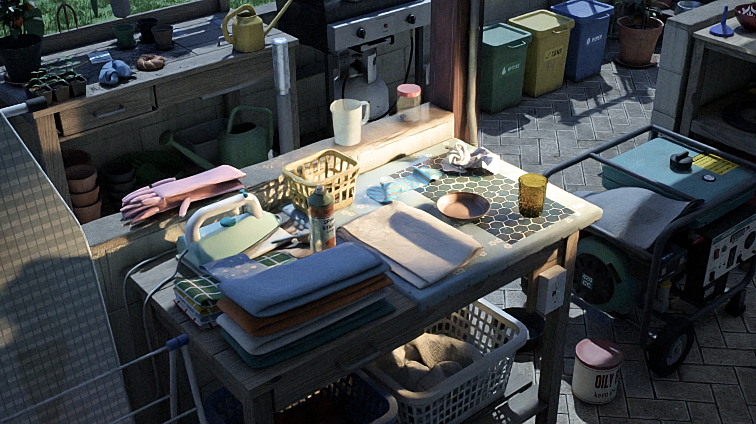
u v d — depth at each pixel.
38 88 3.333
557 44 5.287
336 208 2.544
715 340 3.434
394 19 4.276
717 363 3.323
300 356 2.036
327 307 2.045
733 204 3.297
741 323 3.522
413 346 2.849
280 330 1.974
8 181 2.024
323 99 4.862
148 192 2.384
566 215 2.527
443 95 2.949
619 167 3.328
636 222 3.135
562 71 5.432
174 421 2.166
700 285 3.393
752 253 3.449
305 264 2.097
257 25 3.735
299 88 4.731
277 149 4.744
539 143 4.875
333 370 2.150
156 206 2.374
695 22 3.645
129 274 2.315
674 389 3.204
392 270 2.293
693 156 3.458
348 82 4.557
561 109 5.232
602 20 5.466
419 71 4.598
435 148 2.888
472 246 2.331
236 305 1.986
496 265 2.335
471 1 2.776
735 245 3.324
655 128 3.610
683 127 3.821
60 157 3.435
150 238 2.372
